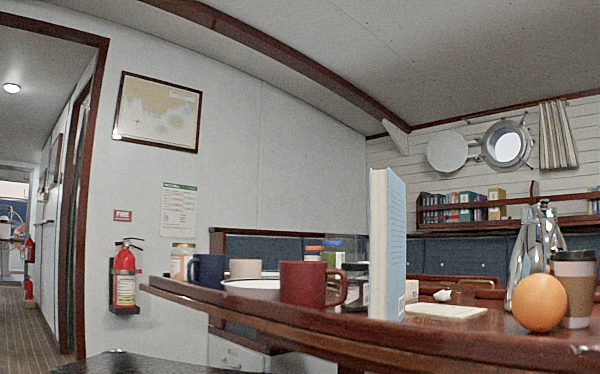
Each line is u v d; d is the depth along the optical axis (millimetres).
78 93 2397
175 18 1832
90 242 1705
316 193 2791
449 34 1784
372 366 439
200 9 1694
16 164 5176
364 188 3183
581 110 1976
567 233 2006
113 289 1699
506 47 1783
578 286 426
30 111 3104
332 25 1853
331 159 2930
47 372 1937
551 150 2043
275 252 2394
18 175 6826
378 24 1800
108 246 1767
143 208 1912
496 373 318
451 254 2502
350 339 460
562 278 445
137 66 1920
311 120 2813
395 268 520
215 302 693
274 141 2556
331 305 616
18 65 2189
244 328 1897
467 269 2391
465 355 346
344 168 3026
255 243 2303
